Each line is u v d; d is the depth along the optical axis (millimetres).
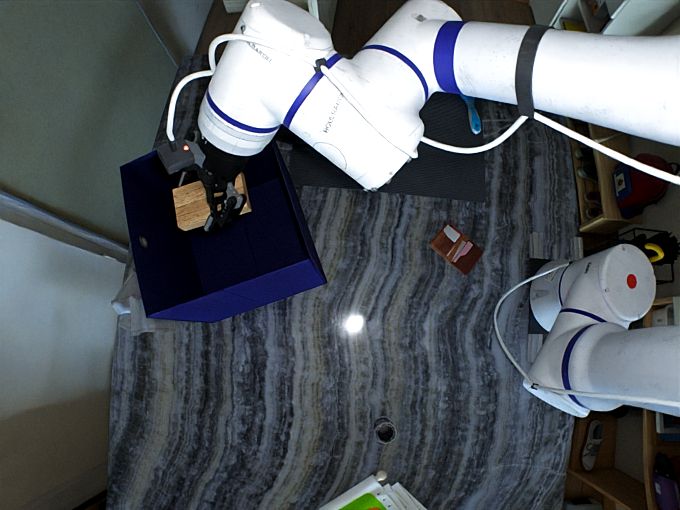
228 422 842
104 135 1307
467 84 348
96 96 1211
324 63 319
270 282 659
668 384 305
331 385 859
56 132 1030
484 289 901
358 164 369
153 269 675
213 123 387
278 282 684
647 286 572
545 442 801
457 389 847
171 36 1759
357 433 831
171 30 1744
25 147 905
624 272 580
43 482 1000
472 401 838
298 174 979
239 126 384
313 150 994
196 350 885
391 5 2115
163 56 1653
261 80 338
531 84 293
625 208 1401
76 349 1231
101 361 1396
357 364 869
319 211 958
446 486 789
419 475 800
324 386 859
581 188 1725
